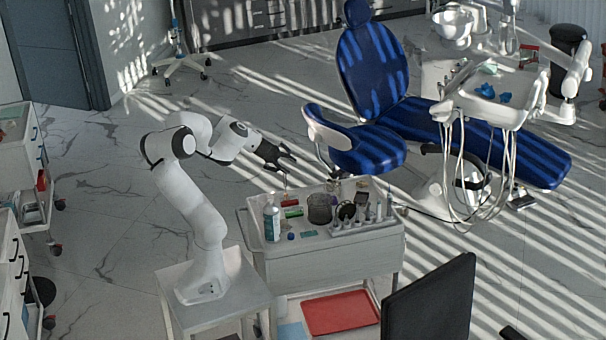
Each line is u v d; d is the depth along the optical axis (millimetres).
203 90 5883
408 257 3355
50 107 6299
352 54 3785
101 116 5870
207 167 4707
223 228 2244
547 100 4325
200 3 6380
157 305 3542
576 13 4888
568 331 2518
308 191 2742
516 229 3267
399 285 3190
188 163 4817
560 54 3053
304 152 4577
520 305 2785
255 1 6341
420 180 3881
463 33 3629
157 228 4186
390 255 2422
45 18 5801
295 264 2452
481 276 3053
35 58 6151
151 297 3613
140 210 4414
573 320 2560
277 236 2481
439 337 2037
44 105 6375
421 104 3818
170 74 6113
